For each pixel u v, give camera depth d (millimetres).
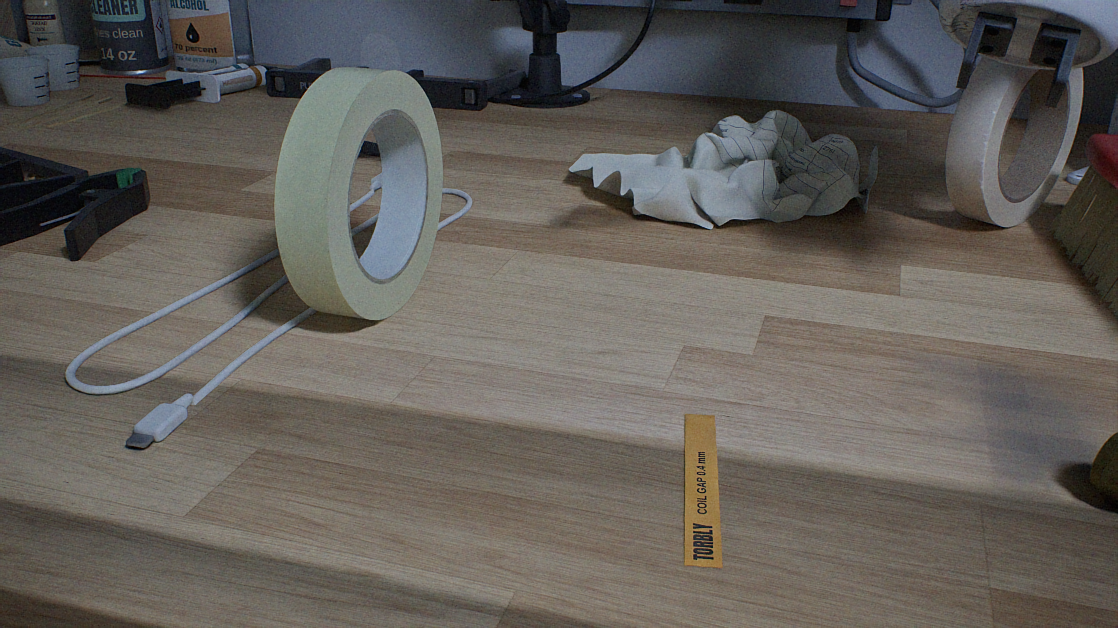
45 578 309
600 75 861
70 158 733
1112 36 404
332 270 428
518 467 368
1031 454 378
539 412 404
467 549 324
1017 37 428
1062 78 400
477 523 337
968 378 434
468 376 432
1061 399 418
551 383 427
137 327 469
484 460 372
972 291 522
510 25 1000
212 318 483
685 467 368
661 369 439
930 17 884
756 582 311
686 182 610
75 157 735
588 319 486
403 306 498
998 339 470
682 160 692
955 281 534
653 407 409
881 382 430
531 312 493
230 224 605
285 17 1070
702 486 357
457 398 414
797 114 879
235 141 780
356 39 1055
